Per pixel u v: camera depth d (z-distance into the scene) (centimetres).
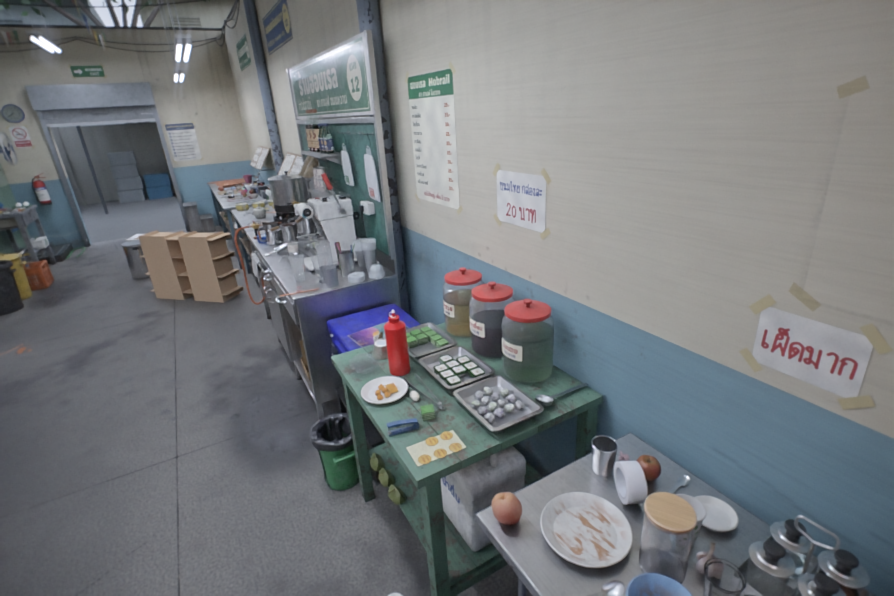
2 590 191.0
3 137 670.6
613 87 128.9
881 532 96.7
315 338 262.2
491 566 160.2
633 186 130.7
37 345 411.3
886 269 86.0
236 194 653.5
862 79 82.8
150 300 500.7
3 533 218.5
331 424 237.1
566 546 112.4
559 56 143.4
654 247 129.3
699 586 101.7
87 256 693.4
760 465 116.7
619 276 142.8
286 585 185.4
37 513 228.8
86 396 327.1
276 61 477.6
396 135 262.2
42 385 345.2
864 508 98.4
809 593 89.8
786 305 102.7
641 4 116.1
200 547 204.6
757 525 115.0
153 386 334.2
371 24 240.0
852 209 88.4
